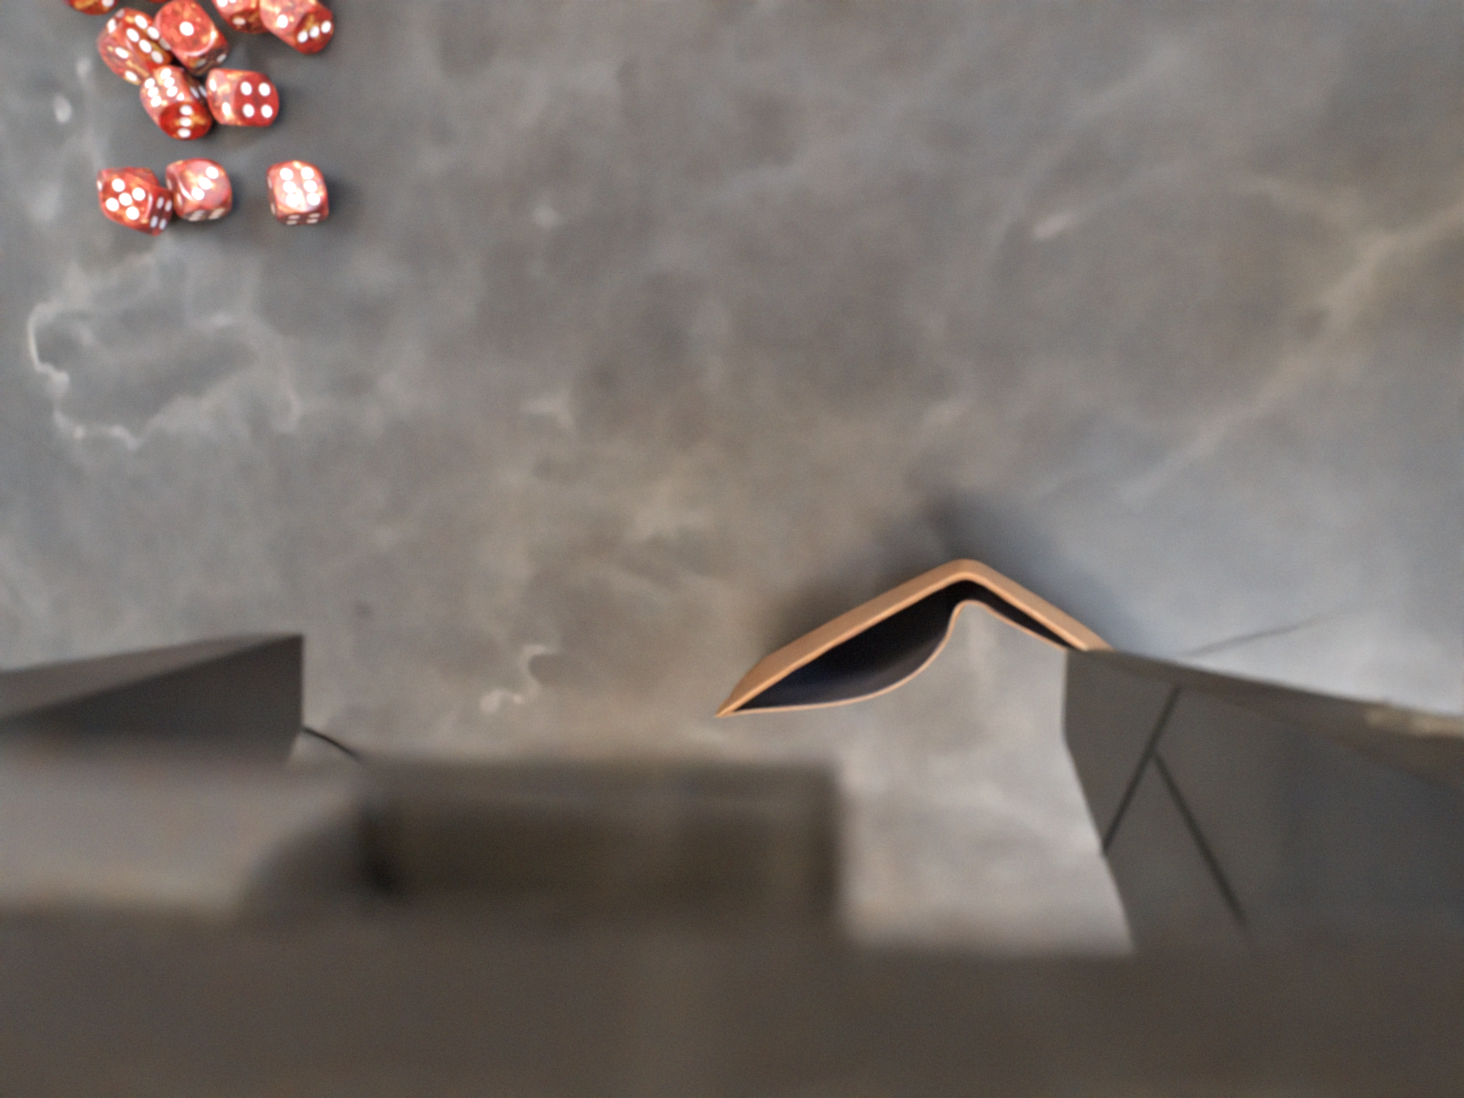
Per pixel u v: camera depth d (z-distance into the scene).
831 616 0.303
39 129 0.356
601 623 0.323
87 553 0.375
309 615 0.352
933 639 0.253
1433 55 0.246
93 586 0.376
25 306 0.368
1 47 0.355
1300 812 0.073
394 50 0.317
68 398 0.368
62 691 0.078
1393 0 0.247
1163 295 0.268
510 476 0.325
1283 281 0.260
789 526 0.303
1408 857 0.062
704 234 0.298
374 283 0.329
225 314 0.346
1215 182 0.261
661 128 0.298
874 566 0.297
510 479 0.325
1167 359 0.269
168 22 0.314
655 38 0.295
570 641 0.327
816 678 0.269
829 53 0.282
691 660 0.317
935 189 0.279
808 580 0.303
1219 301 0.264
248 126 0.334
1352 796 0.067
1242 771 0.081
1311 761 0.072
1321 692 0.091
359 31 0.319
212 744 0.098
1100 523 0.279
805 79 0.285
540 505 0.324
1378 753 0.066
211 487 0.356
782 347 0.296
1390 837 0.063
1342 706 0.083
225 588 0.360
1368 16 0.248
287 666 0.116
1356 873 0.067
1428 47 0.246
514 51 0.306
